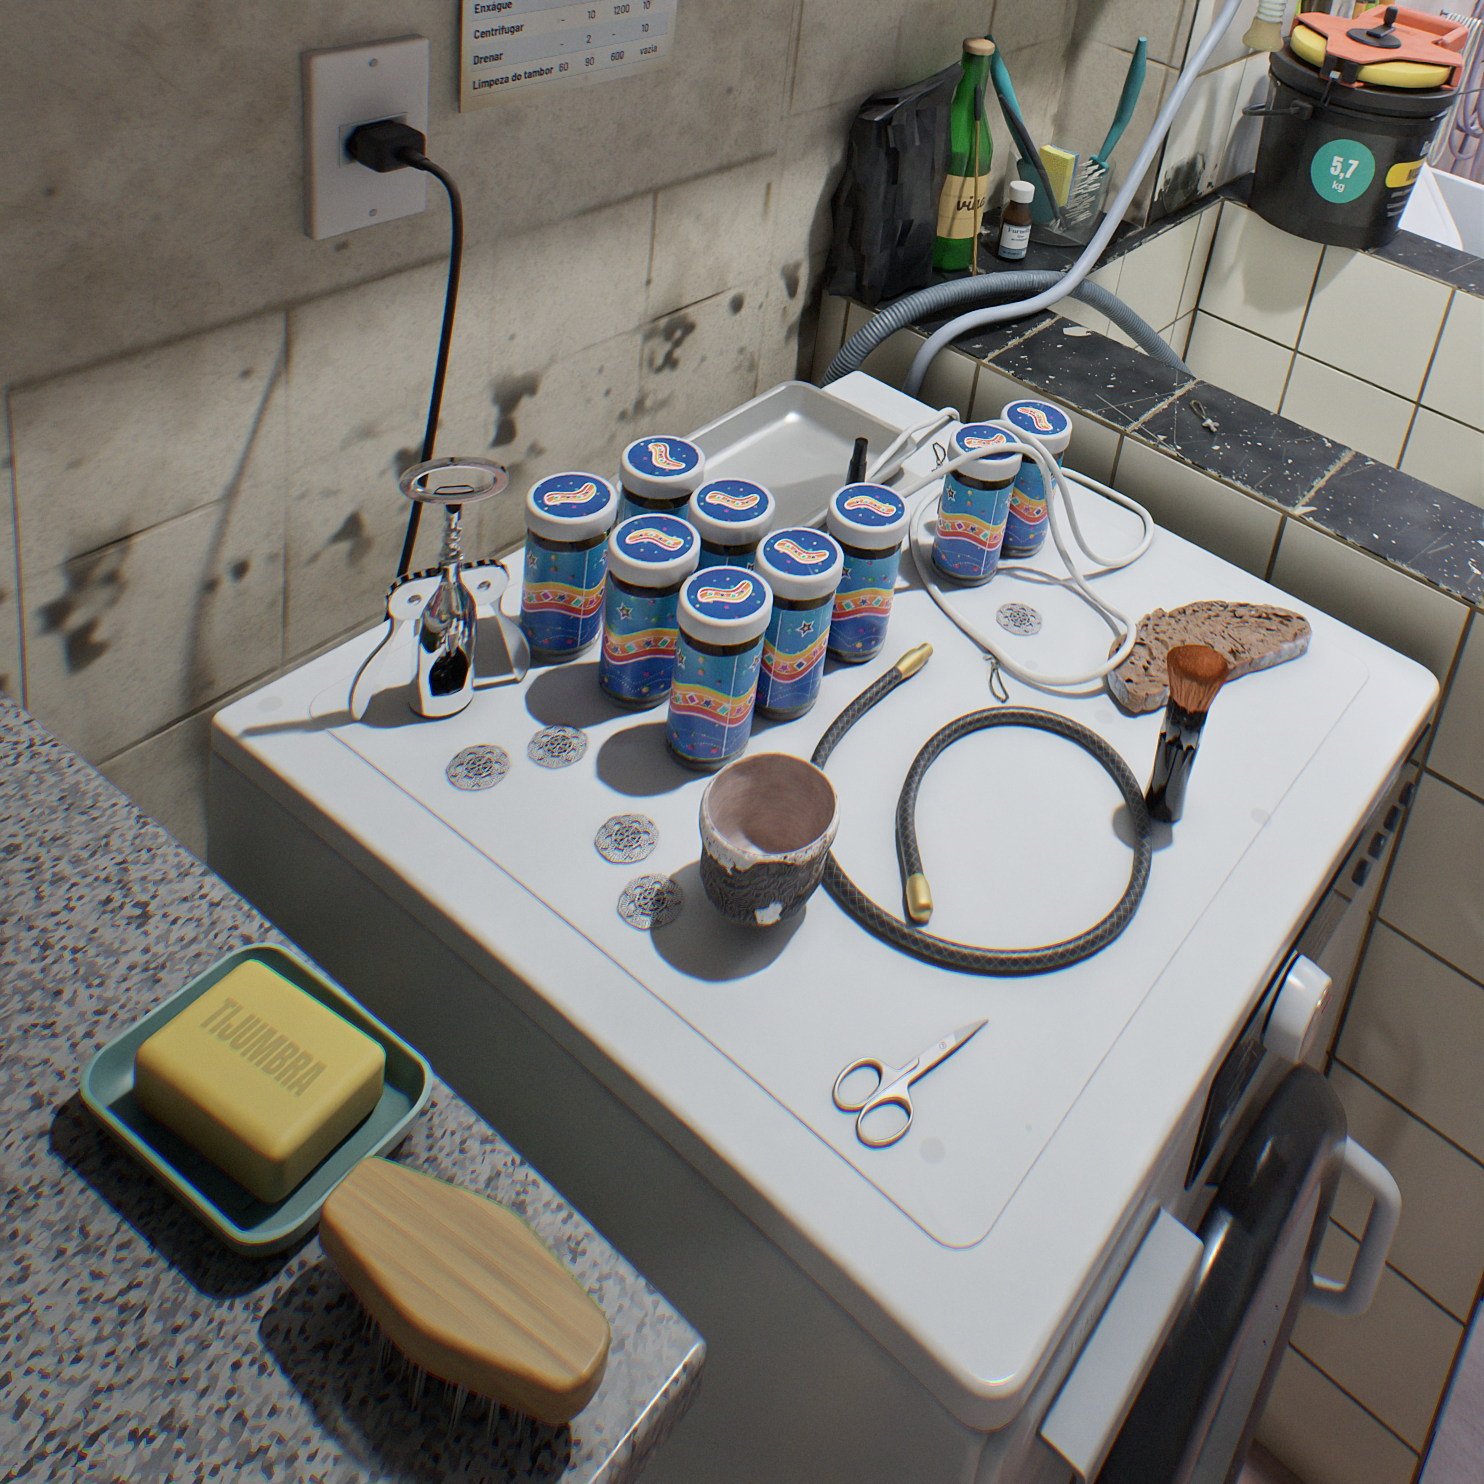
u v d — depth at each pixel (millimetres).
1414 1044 1290
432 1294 601
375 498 1082
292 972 735
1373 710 1092
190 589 985
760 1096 763
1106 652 1093
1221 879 928
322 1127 661
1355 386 1807
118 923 764
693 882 862
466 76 1004
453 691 937
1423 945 1261
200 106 871
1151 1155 773
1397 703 1103
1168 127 1562
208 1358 616
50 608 913
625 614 941
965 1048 801
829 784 853
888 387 1377
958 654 1064
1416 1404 1379
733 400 1402
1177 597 1166
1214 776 1002
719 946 829
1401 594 1192
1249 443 1314
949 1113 770
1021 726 1011
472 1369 590
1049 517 1144
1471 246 2575
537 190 1102
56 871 785
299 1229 641
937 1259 712
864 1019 806
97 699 962
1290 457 1305
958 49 1511
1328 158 1708
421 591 910
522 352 1148
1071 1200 745
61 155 820
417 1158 685
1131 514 1258
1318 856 960
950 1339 686
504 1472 596
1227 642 1106
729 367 1377
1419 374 1759
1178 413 1340
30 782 829
